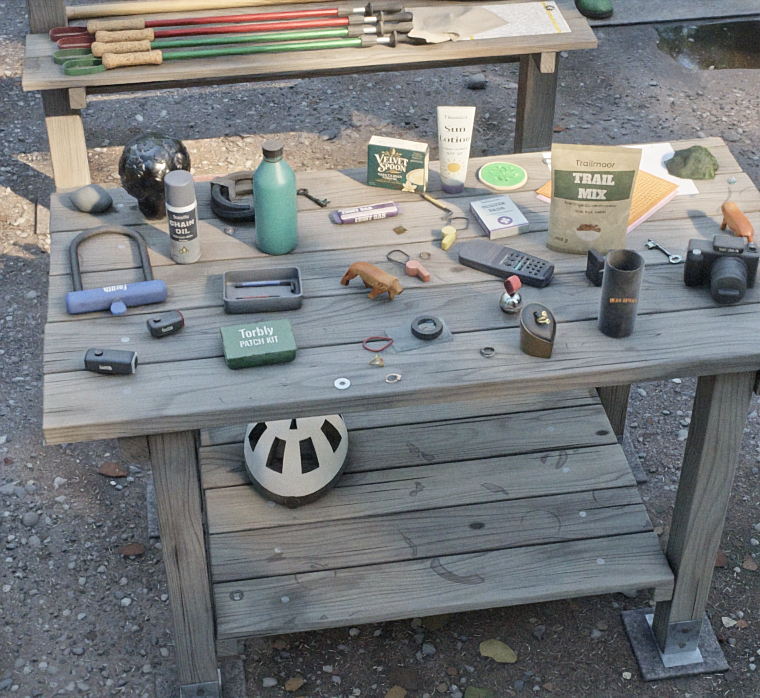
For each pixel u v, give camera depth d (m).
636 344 2.304
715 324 2.345
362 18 3.615
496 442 2.913
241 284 2.409
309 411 2.211
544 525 2.733
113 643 2.815
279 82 4.568
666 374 2.284
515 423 2.957
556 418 2.970
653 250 2.507
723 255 2.387
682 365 2.277
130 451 2.227
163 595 2.908
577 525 2.734
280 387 2.219
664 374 2.283
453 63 3.987
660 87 4.548
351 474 2.840
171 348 2.293
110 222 2.569
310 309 2.373
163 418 2.173
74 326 2.336
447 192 2.646
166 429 2.187
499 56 4.007
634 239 2.533
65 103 3.747
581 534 2.715
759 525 3.067
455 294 2.406
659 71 4.627
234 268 2.462
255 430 2.816
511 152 4.225
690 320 2.353
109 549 3.010
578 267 2.467
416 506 2.772
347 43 3.525
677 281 2.436
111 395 2.204
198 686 2.617
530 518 2.748
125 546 3.011
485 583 2.621
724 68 4.645
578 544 2.696
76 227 2.556
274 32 3.618
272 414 2.203
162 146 2.486
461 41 3.583
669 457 3.234
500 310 2.372
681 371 2.285
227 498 2.787
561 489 2.809
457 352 2.287
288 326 2.291
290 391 2.212
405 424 2.959
